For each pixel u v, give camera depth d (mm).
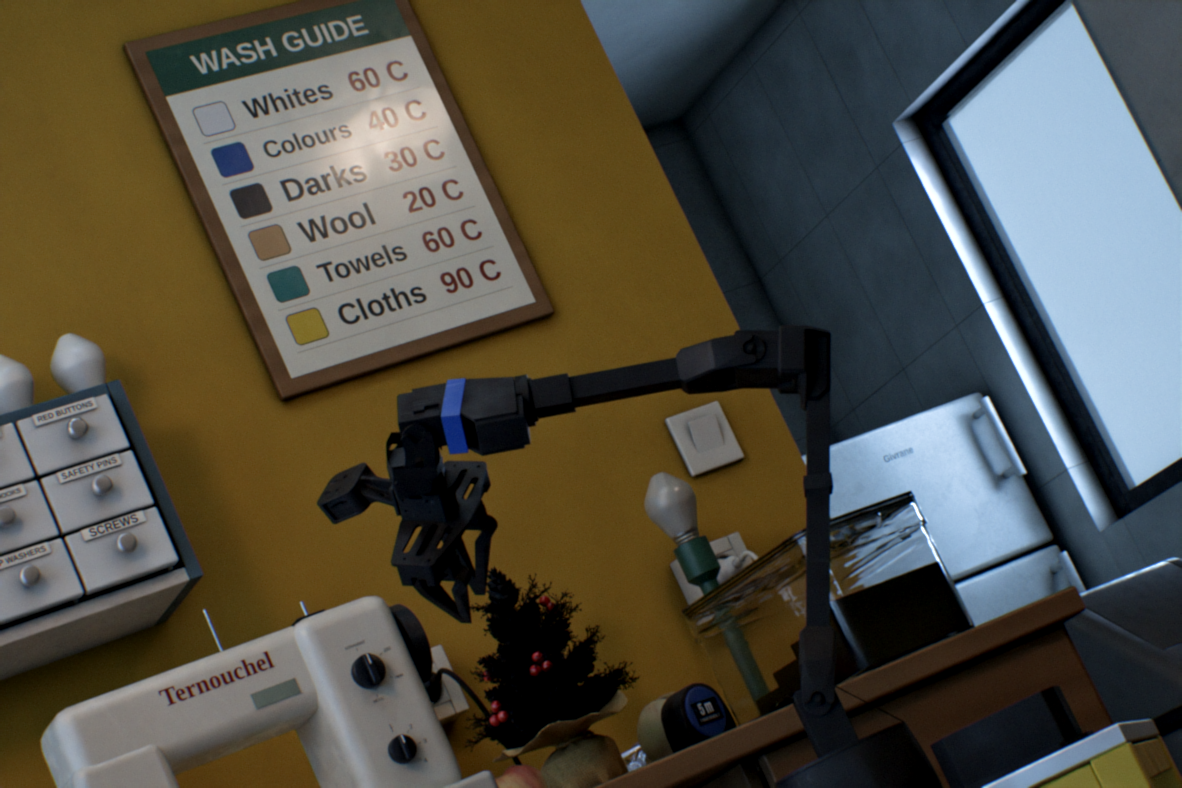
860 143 6166
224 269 3231
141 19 3327
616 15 5854
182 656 3044
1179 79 4049
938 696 2734
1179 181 4110
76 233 3188
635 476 3348
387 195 3349
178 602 2986
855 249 6296
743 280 6651
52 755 2676
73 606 2849
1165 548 5680
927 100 5999
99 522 2878
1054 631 2816
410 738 2738
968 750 2282
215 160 3278
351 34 3416
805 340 2372
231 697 2710
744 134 6542
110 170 3235
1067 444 5899
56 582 2832
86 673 2996
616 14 5848
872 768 2282
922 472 5865
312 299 3257
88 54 3282
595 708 2645
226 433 3165
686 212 6662
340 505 2491
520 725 2628
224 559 3106
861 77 6094
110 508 2884
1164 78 4075
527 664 2635
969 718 2738
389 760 2732
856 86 6119
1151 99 4111
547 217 3440
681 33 6152
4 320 3114
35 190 3189
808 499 2373
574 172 3481
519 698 2671
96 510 2877
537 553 3258
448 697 3093
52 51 3265
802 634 2340
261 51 3358
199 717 2690
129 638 3029
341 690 2740
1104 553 5851
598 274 3437
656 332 3437
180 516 3105
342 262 3291
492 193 3407
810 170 6357
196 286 3221
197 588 3081
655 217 3502
